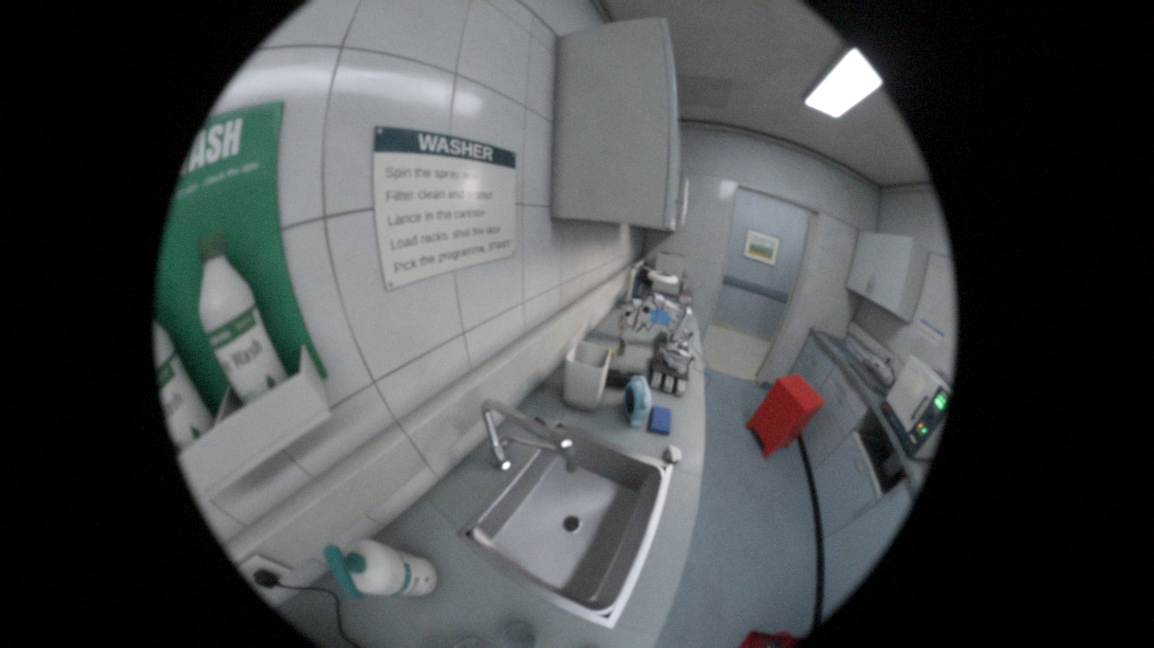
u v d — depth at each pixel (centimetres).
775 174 106.1
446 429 36.1
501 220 41.5
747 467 103.5
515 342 56.6
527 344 55.9
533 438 56.9
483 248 39.7
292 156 7.8
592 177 46.0
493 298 46.5
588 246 84.7
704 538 68.5
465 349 42.7
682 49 47.6
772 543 44.7
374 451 23.5
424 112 19.4
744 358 236.4
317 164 11.1
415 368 32.7
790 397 96.0
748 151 112.4
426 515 32.0
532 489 57.0
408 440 28.3
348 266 19.5
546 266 61.8
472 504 37.3
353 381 22.6
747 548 51.0
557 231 61.8
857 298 81.4
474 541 29.2
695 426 57.8
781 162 96.7
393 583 10.2
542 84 34.9
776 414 106.3
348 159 14.3
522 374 56.6
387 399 28.3
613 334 113.5
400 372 30.1
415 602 12.9
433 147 23.5
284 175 8.0
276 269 10.6
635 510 49.2
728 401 170.7
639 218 44.6
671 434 56.3
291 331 13.4
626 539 39.3
